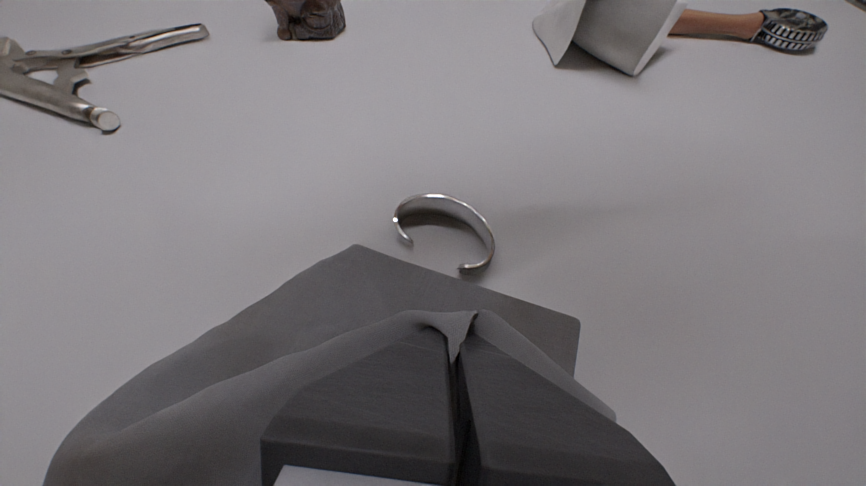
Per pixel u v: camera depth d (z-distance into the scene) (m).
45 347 0.170
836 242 0.212
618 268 0.200
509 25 0.363
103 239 0.206
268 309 0.172
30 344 0.171
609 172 0.243
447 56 0.327
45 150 0.248
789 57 0.335
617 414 0.157
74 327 0.176
